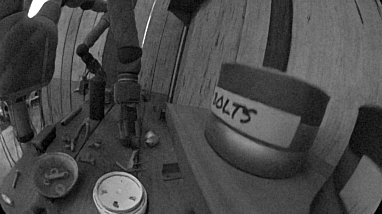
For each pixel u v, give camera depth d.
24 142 0.206
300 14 0.134
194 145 0.090
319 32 0.107
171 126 0.131
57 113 0.927
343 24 0.062
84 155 0.288
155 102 0.995
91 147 0.329
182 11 0.803
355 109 0.061
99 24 0.540
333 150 0.084
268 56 0.203
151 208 0.216
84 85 0.660
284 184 0.057
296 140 0.054
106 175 0.217
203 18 0.611
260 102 0.062
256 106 0.063
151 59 1.101
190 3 0.674
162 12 0.990
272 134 0.058
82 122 0.441
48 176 0.137
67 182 0.174
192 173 0.065
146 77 1.137
